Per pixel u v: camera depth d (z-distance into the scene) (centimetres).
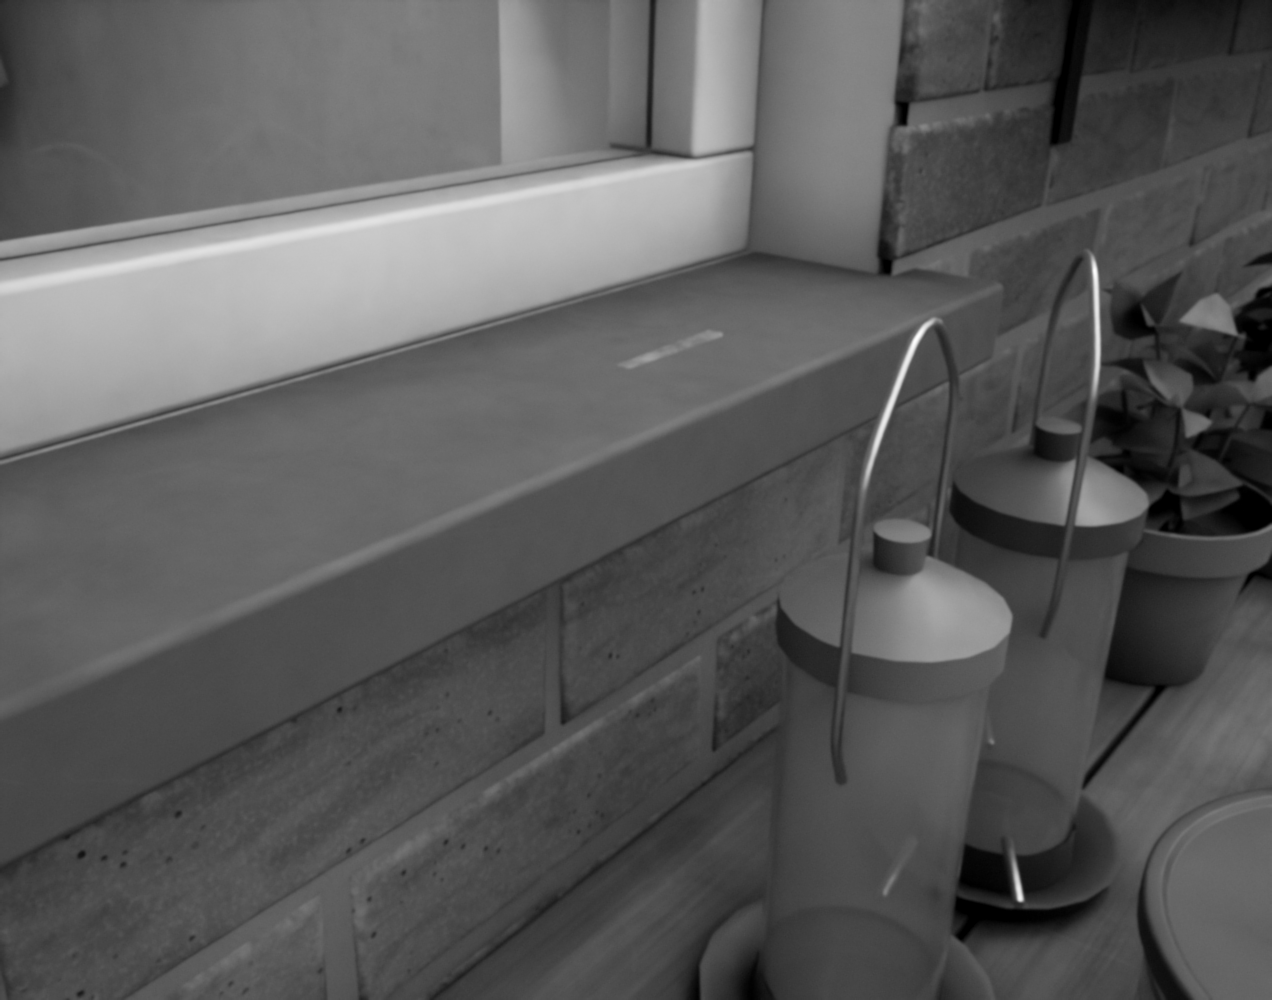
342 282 47.9
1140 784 61.9
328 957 44.5
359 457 40.1
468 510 36.8
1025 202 74.6
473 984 49.1
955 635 38.5
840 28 62.1
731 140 65.1
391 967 47.0
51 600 31.1
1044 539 47.5
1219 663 72.7
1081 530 47.1
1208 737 65.8
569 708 51.6
